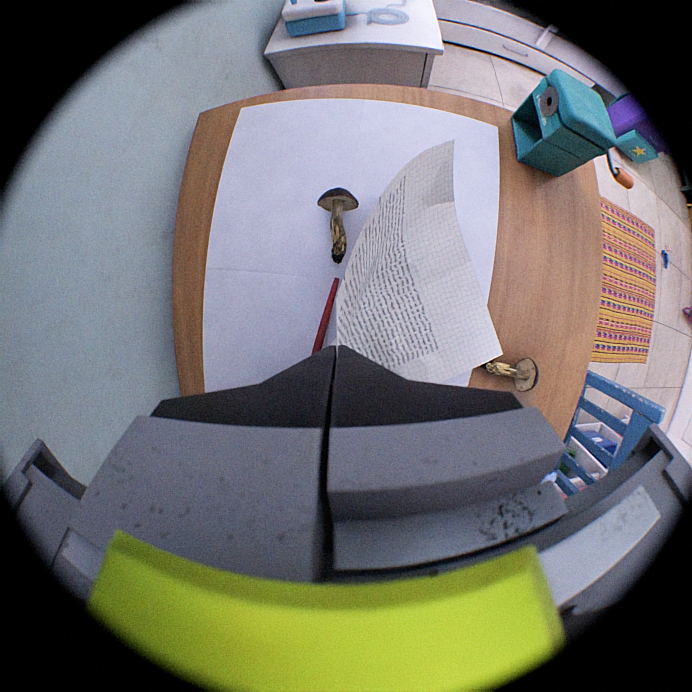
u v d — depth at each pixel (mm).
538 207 190
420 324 233
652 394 737
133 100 111
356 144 200
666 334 646
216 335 261
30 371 88
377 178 207
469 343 228
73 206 108
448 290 223
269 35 250
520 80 513
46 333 107
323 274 234
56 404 116
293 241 230
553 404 235
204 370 274
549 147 132
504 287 216
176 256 247
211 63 180
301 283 238
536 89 101
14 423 63
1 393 53
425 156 134
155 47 79
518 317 221
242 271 242
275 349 256
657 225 524
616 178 99
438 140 189
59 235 103
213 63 183
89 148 96
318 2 145
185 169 221
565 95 73
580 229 186
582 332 212
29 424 80
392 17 201
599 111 66
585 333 211
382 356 244
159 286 262
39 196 66
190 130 224
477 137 181
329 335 247
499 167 187
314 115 195
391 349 242
